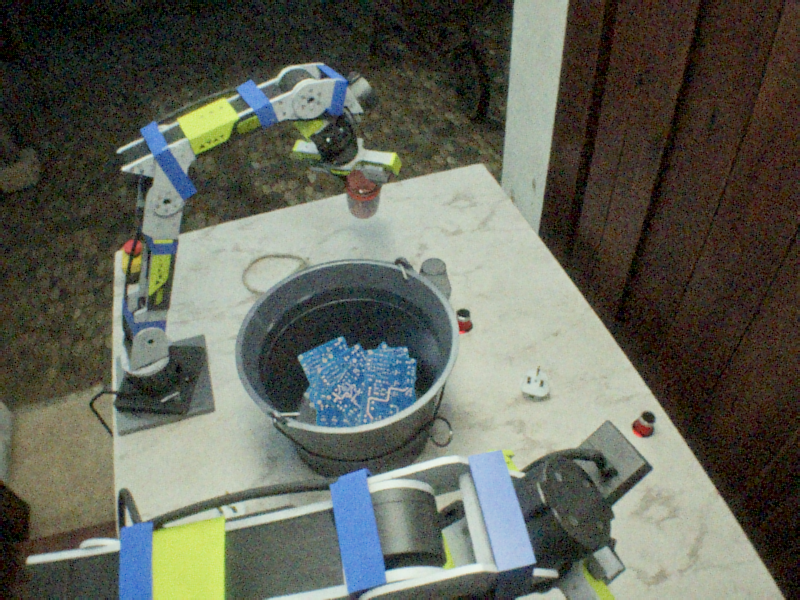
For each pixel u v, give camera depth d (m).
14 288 2.326
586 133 1.172
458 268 1.237
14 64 4.193
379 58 3.608
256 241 1.329
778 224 0.741
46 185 2.866
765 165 0.730
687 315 0.989
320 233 1.336
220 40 4.012
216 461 0.951
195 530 0.358
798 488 0.807
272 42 3.904
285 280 0.909
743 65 0.704
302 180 2.723
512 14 4.074
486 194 1.406
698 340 0.979
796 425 0.805
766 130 0.708
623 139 0.998
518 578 0.309
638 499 0.866
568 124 1.215
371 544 0.315
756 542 0.930
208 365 1.078
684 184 0.896
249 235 1.345
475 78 2.899
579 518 0.322
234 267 1.273
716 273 0.890
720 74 0.748
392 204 1.395
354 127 0.955
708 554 0.792
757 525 0.942
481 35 3.808
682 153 0.876
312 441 0.806
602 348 1.073
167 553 0.352
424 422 0.862
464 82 2.896
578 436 0.951
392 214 1.370
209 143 0.780
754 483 0.928
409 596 0.310
